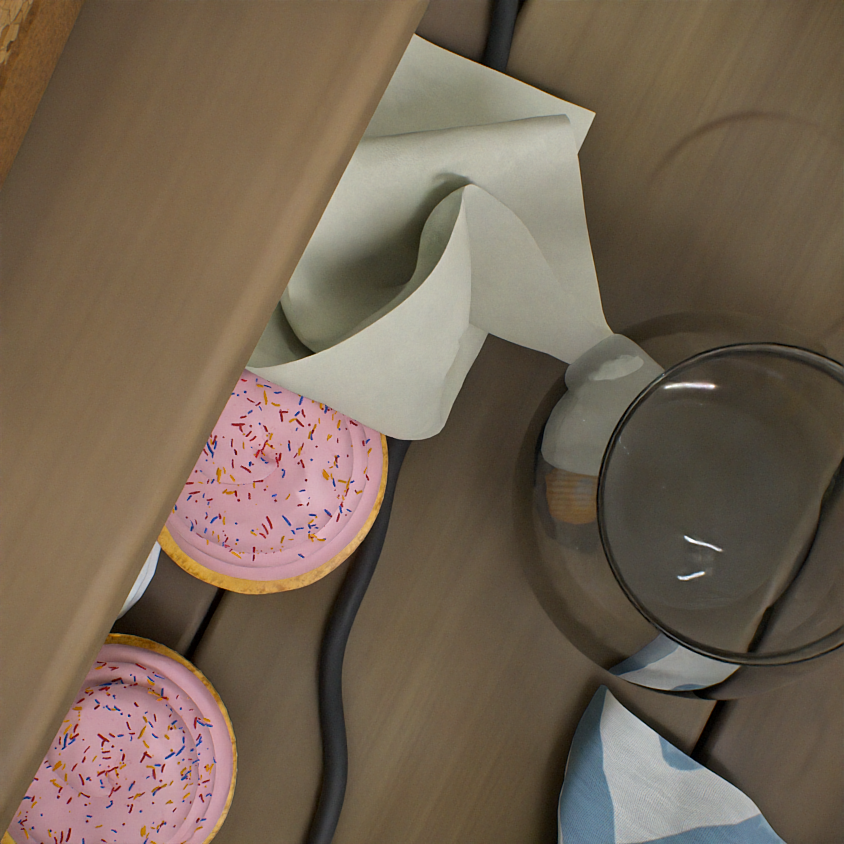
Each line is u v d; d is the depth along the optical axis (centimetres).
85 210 23.6
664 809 50.6
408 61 51.4
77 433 23.5
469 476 52.5
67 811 47.1
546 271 48.7
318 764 52.2
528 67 52.8
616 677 52.3
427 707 52.3
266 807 52.2
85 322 23.5
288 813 52.2
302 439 47.1
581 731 51.4
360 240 48.1
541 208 48.8
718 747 52.2
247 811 52.2
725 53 52.8
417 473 52.5
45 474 23.5
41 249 23.6
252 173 23.6
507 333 50.0
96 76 23.6
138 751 46.8
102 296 23.6
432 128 51.1
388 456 51.9
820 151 52.7
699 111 52.7
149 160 23.6
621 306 52.6
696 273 52.6
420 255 46.3
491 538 52.4
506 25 52.2
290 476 47.1
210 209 23.6
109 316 23.5
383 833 52.2
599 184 52.7
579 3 52.9
